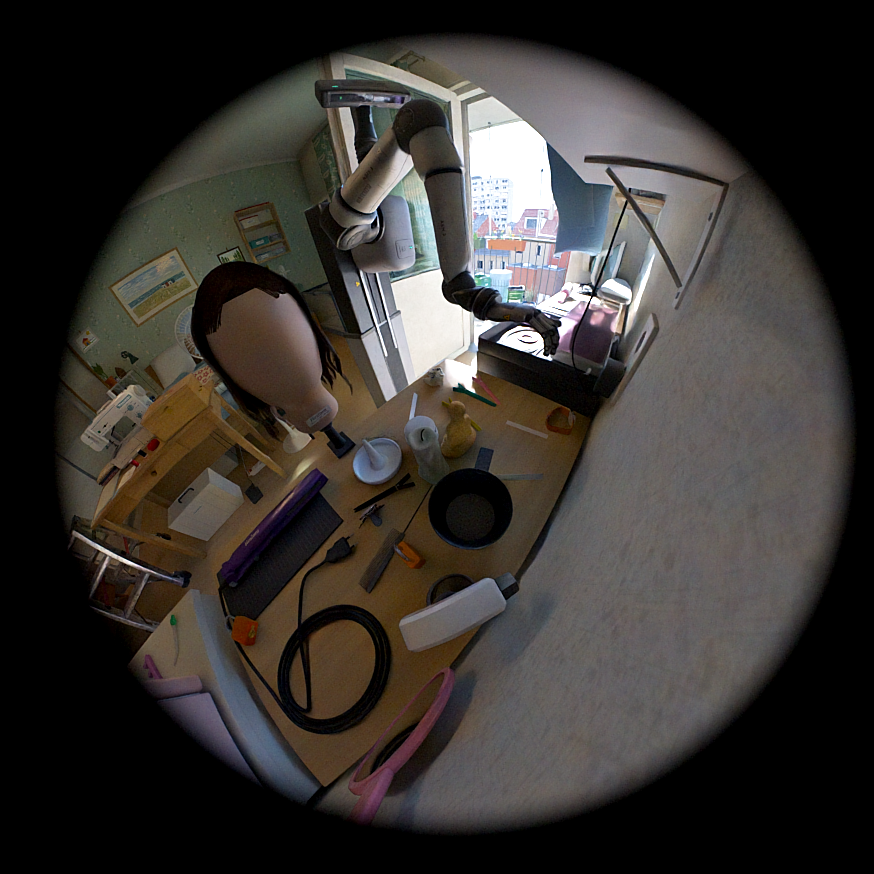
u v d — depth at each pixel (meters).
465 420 0.361
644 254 0.722
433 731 0.096
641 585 0.061
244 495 1.163
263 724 0.110
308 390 0.250
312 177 1.430
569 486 0.357
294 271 2.165
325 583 0.264
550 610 0.123
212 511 0.931
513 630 0.154
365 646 0.209
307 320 0.225
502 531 0.258
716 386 0.067
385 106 0.194
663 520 0.072
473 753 0.051
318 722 0.128
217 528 0.979
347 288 0.549
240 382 0.188
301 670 0.176
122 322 0.781
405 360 0.967
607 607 0.072
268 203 1.313
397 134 0.159
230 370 0.172
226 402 0.987
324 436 1.480
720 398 0.062
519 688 0.077
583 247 0.453
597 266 0.861
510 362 0.531
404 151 0.194
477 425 0.444
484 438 0.431
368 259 0.477
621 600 0.067
